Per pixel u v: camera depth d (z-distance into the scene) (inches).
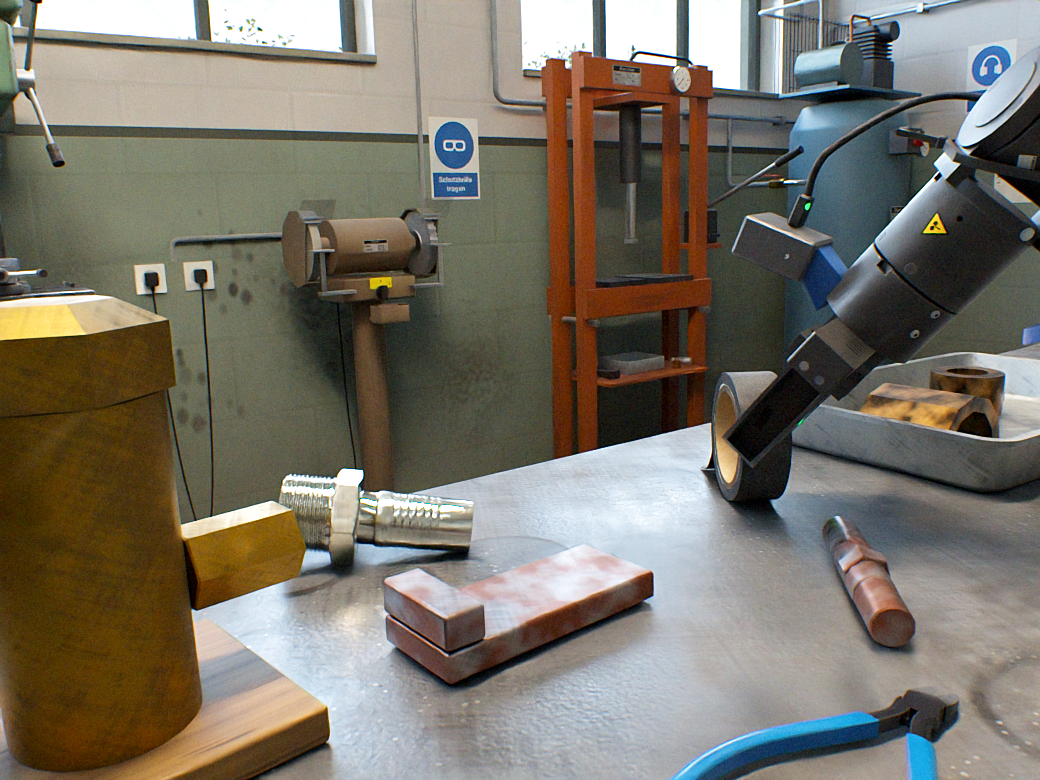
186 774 10.32
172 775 10.24
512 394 128.67
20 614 9.88
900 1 147.21
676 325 133.07
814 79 136.71
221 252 100.47
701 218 124.99
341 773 11.10
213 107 97.44
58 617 9.89
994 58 135.79
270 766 11.13
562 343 120.21
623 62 110.92
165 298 97.53
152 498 10.48
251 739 10.94
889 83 142.44
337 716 12.42
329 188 107.09
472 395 124.45
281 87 101.66
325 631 15.07
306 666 13.87
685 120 141.26
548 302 120.29
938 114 144.85
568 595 14.82
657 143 138.34
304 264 94.11
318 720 11.57
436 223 102.21
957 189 15.75
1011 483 21.00
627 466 24.51
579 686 13.03
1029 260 136.19
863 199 135.07
